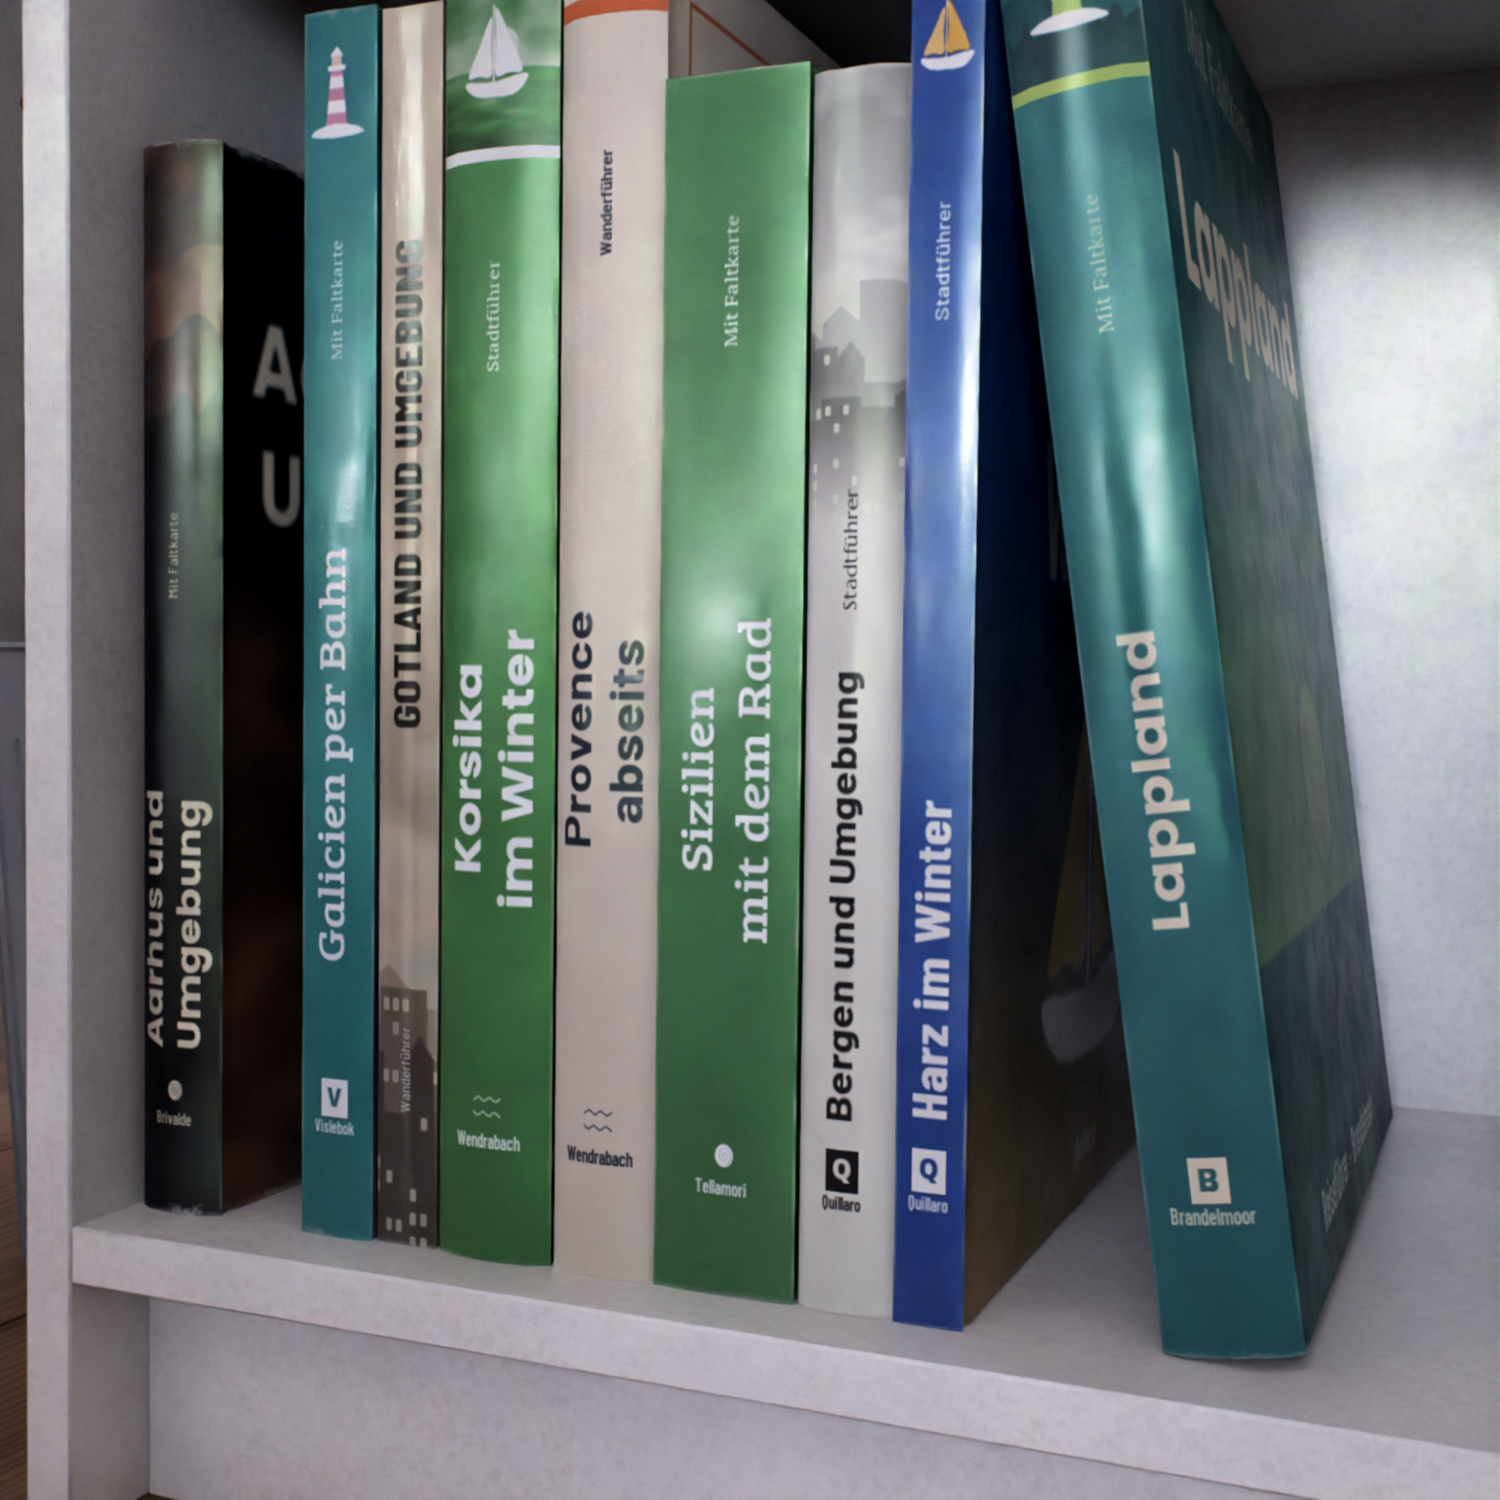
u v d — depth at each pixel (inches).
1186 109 20.75
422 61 21.77
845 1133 20.05
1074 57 18.88
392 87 21.95
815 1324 19.86
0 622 107.15
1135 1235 23.18
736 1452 21.15
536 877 21.51
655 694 20.93
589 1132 21.27
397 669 22.18
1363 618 30.41
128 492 23.60
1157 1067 18.92
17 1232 35.69
